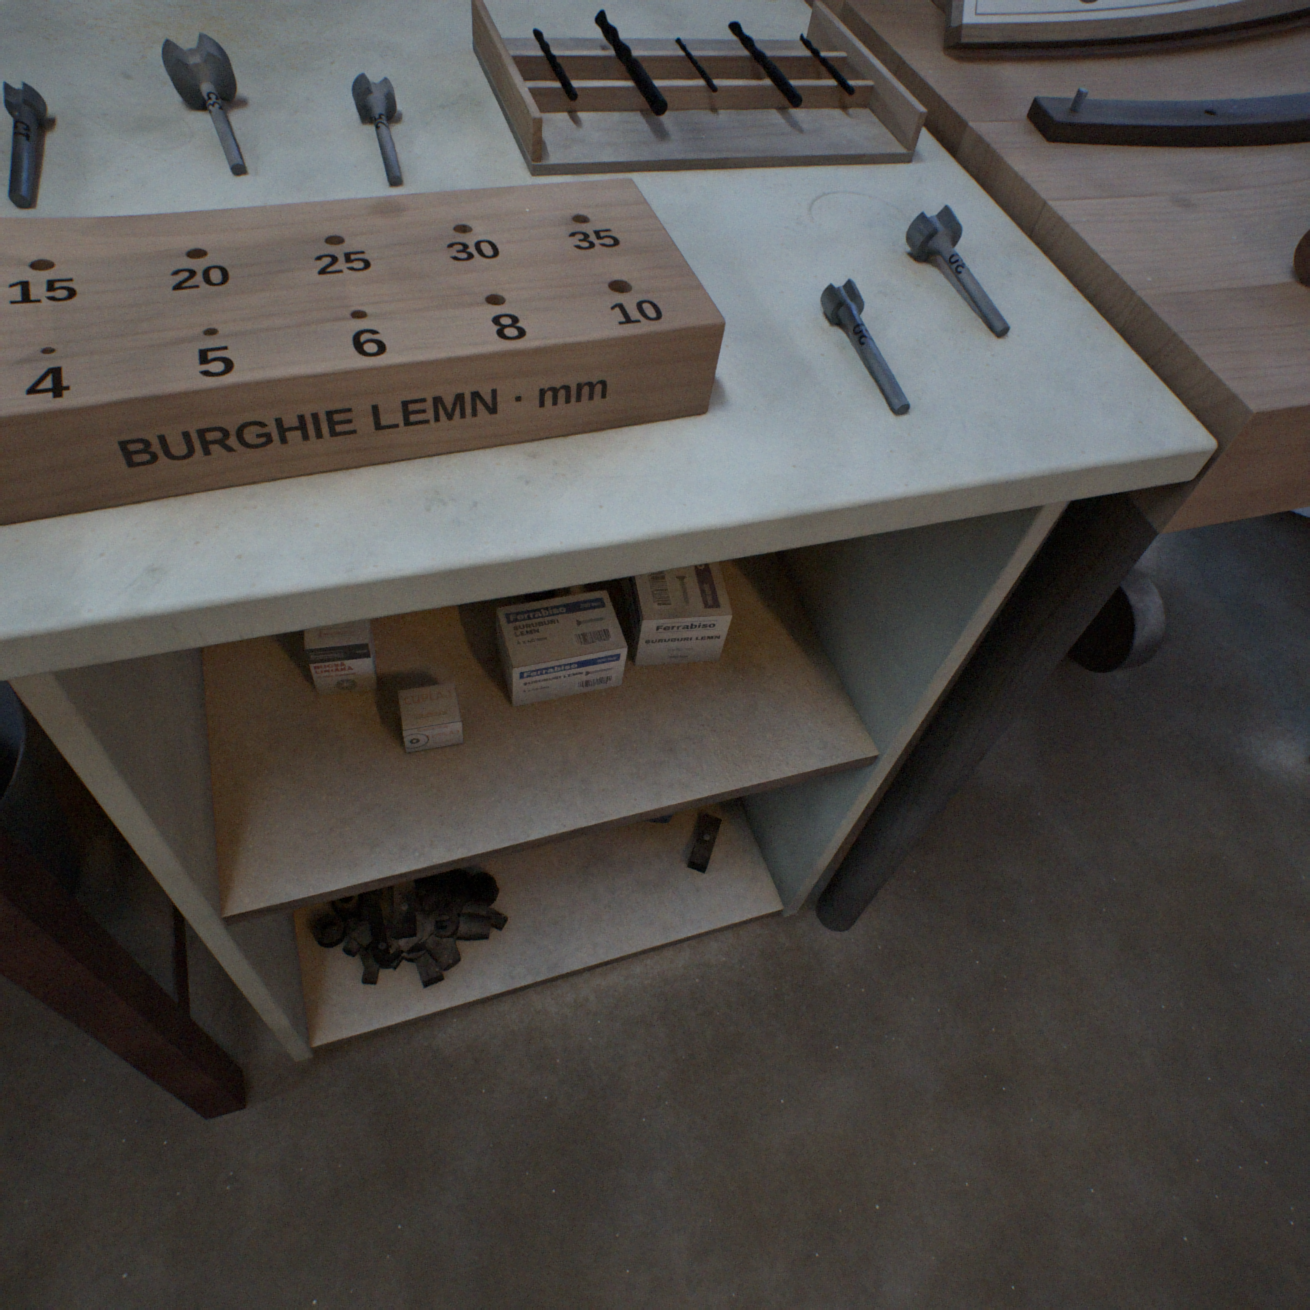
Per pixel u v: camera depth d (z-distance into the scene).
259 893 0.655
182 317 0.357
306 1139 0.961
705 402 0.436
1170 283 0.535
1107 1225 1.012
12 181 0.462
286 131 0.543
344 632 0.715
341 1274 0.898
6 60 0.535
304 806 0.697
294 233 0.399
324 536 0.368
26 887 0.537
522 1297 0.906
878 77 0.627
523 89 0.538
